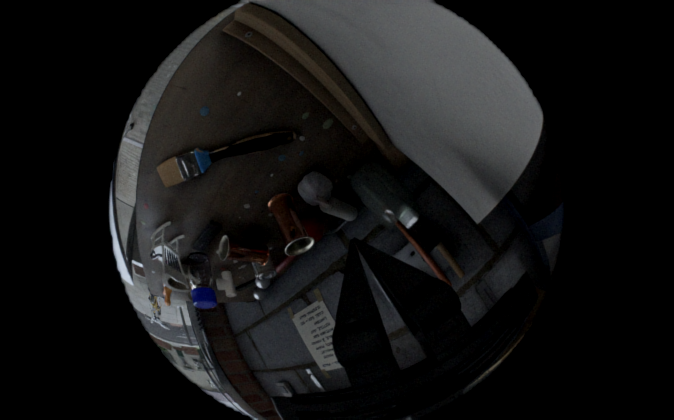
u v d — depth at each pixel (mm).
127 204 541
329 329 387
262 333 530
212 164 185
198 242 243
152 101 352
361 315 68
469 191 124
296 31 83
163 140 117
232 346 593
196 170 168
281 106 184
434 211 330
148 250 179
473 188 112
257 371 504
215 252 296
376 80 104
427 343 50
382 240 381
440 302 53
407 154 223
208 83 113
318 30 75
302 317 444
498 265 220
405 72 69
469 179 109
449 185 165
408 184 376
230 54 102
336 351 52
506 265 208
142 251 166
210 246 278
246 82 139
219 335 590
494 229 244
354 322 65
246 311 615
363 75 111
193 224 224
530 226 159
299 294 473
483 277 235
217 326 625
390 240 370
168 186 153
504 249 220
